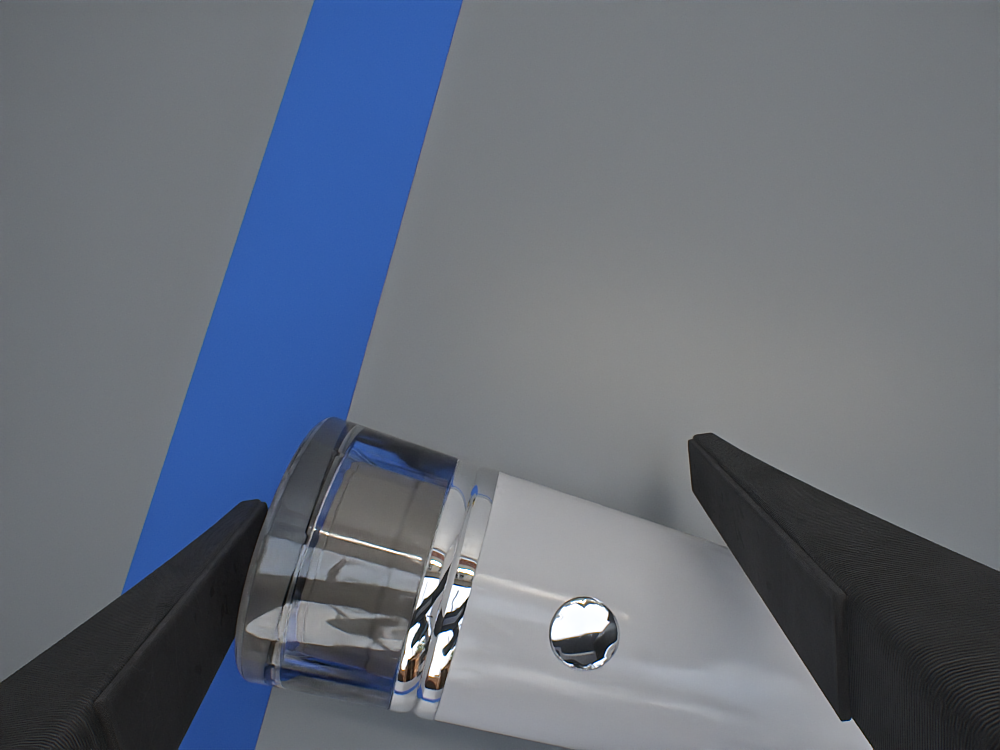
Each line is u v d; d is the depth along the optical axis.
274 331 0.158
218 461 0.153
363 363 0.157
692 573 0.116
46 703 0.076
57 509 0.151
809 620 0.084
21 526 0.151
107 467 0.153
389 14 0.174
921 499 0.150
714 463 0.118
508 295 0.160
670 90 0.170
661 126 0.168
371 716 0.143
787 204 0.164
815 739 0.110
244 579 0.118
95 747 0.076
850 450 0.152
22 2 0.176
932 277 0.160
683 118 0.168
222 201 0.165
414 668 0.108
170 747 0.088
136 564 0.149
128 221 0.164
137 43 0.174
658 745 0.111
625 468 0.152
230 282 0.161
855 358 0.156
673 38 0.173
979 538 0.148
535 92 0.170
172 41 0.174
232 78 0.172
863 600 0.074
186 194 0.166
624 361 0.157
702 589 0.114
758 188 0.165
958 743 0.058
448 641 0.107
